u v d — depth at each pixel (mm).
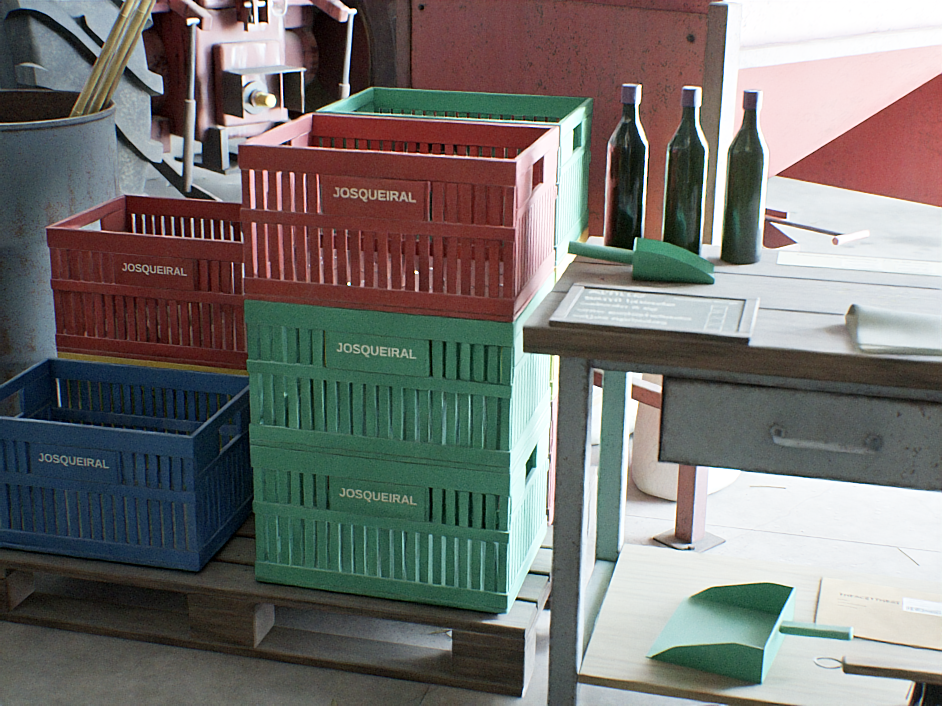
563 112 3085
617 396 2715
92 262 3087
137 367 3089
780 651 2464
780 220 3719
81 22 4511
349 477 2643
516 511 2638
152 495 2766
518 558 2710
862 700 2321
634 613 2583
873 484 2167
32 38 4430
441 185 2429
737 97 3238
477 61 3483
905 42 3353
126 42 3496
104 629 2851
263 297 2574
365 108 3129
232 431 3083
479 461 2567
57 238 3088
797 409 2153
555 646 2375
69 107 3871
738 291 2370
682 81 3022
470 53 3496
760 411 2168
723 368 2117
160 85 4685
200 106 5212
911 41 3368
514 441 2581
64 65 4475
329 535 2931
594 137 3244
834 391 2133
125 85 4618
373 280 2514
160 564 2811
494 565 2629
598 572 2777
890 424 2125
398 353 2542
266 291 2569
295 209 2509
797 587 2687
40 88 4456
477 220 2432
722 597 2613
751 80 3192
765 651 2353
